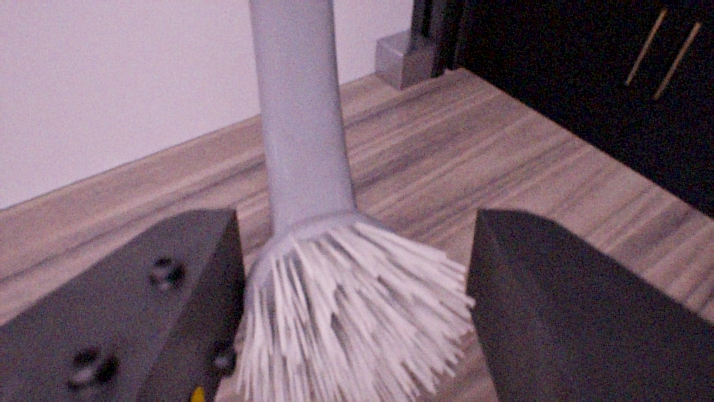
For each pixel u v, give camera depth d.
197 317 0.073
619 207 0.297
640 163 1.210
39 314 0.066
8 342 0.061
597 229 0.284
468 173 0.319
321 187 0.097
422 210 0.294
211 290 0.080
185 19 0.284
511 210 0.095
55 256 0.264
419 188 0.308
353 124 0.359
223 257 0.087
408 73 0.385
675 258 0.268
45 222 0.282
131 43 0.274
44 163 0.287
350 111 0.371
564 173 0.321
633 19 1.076
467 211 0.293
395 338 0.099
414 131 0.353
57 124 0.277
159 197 0.299
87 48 0.261
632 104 1.163
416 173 0.319
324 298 0.084
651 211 0.295
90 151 0.300
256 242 0.273
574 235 0.086
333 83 0.091
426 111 0.373
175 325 0.064
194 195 0.301
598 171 0.323
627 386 0.054
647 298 0.069
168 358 0.061
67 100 0.272
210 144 0.339
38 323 0.064
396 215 0.290
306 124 0.091
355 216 0.099
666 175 1.163
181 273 0.074
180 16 0.281
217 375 0.082
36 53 0.247
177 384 0.064
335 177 0.098
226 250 0.089
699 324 0.063
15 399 0.052
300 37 0.082
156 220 0.285
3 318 0.235
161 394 0.059
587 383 0.054
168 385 0.061
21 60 0.245
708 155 1.058
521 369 0.070
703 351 0.059
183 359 0.067
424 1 0.376
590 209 0.296
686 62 1.018
